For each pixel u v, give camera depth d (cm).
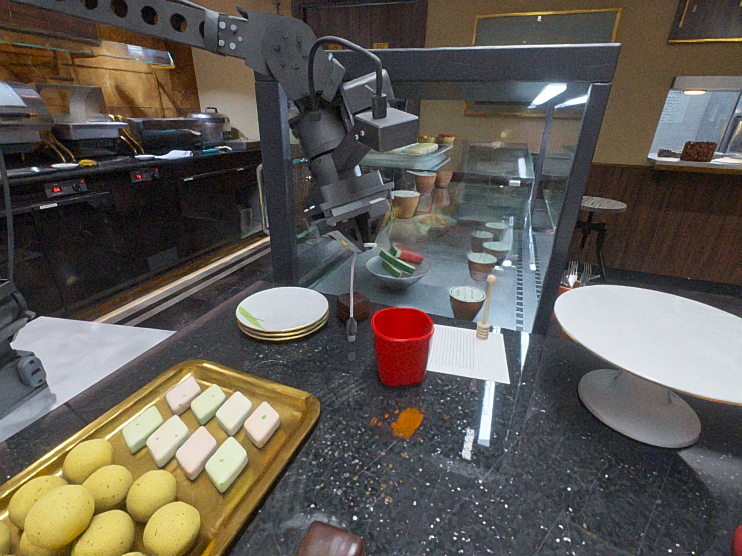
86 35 271.5
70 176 203.3
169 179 266.0
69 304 216.2
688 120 519.9
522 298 87.5
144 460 37.3
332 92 39.4
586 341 39.2
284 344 56.9
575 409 45.9
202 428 39.3
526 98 99.8
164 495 31.4
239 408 41.9
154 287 272.2
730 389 32.8
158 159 261.0
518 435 41.9
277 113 65.5
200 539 30.6
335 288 89.9
